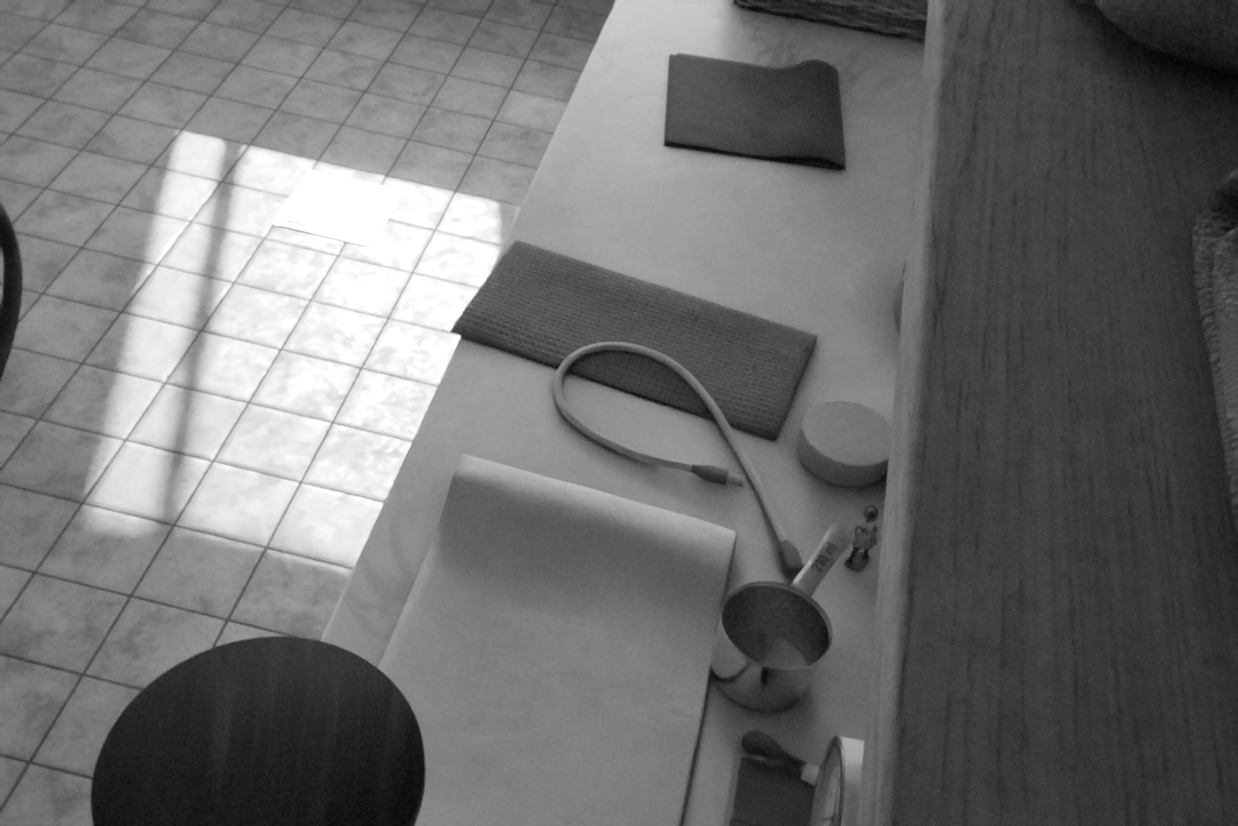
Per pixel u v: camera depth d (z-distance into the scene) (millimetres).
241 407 2441
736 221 1441
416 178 3008
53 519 2208
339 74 3274
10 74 3101
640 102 1588
